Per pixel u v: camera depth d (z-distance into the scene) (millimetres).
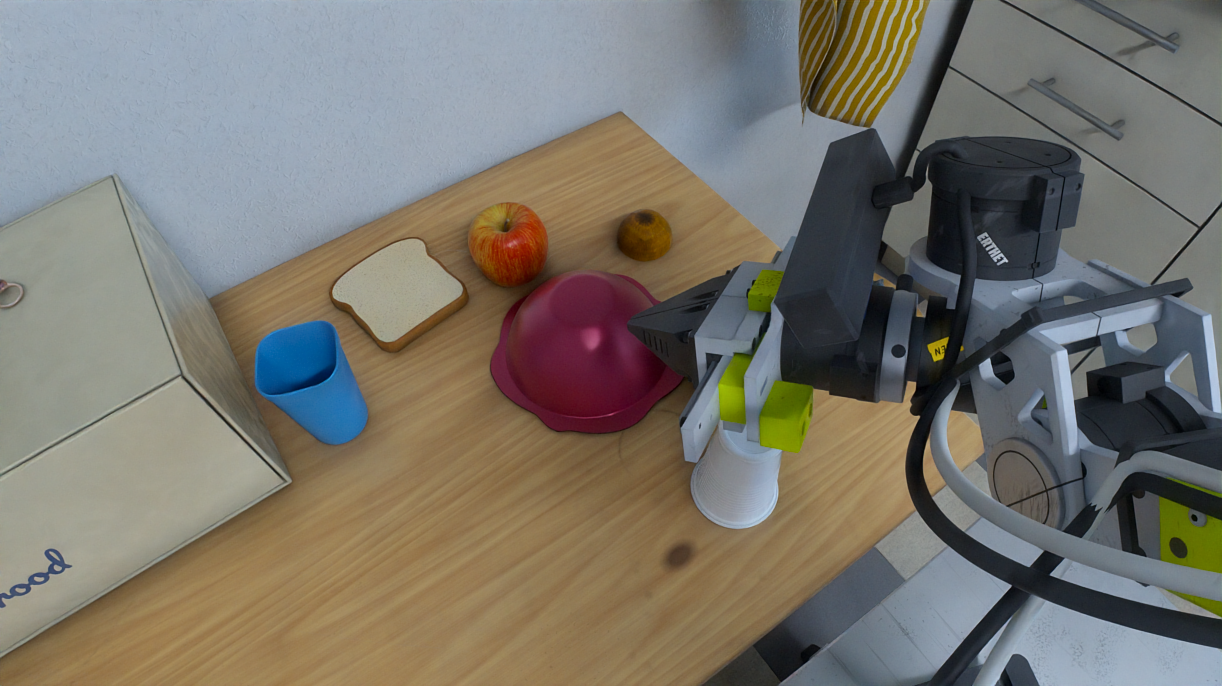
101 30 464
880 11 654
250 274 692
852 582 1213
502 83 717
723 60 893
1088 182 1057
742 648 467
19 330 427
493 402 587
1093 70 963
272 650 467
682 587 492
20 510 385
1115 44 917
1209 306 975
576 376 549
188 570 501
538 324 558
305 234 701
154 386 400
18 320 433
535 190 743
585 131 803
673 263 677
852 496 531
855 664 437
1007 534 486
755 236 697
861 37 675
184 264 638
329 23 566
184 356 419
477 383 598
